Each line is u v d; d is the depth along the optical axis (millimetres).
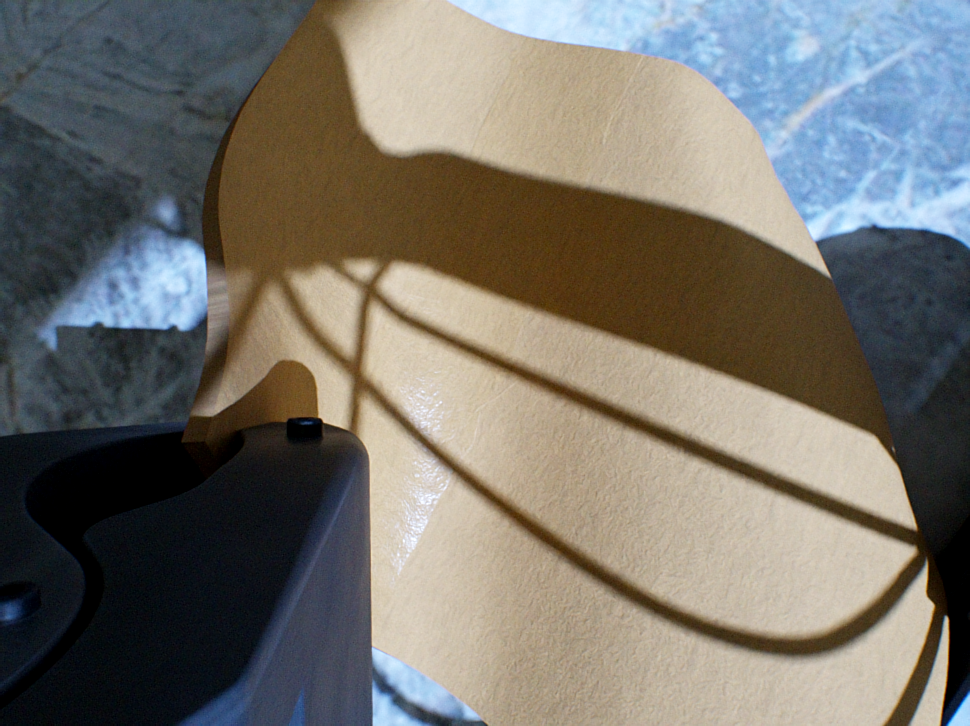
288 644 54
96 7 244
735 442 177
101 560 59
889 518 179
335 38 222
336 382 193
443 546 208
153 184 233
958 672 173
